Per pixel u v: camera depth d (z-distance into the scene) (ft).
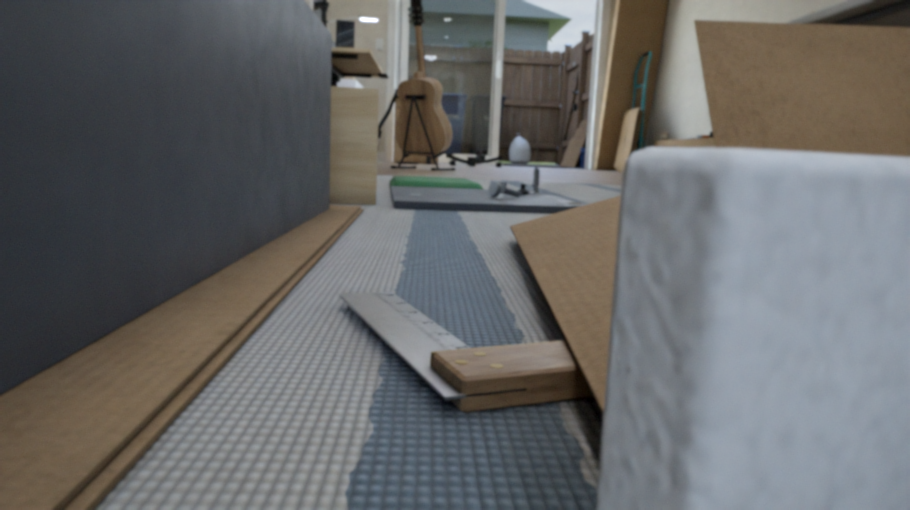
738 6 16.343
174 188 1.365
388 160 22.810
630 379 0.339
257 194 2.036
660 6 21.090
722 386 0.290
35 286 0.887
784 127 2.784
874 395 0.329
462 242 2.647
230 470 0.717
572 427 0.870
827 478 0.325
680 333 0.304
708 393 0.292
